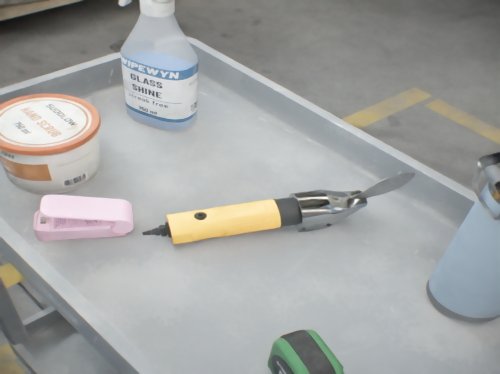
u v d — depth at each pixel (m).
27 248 0.624
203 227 0.685
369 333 0.633
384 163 0.786
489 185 0.530
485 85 2.336
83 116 0.734
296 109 0.850
